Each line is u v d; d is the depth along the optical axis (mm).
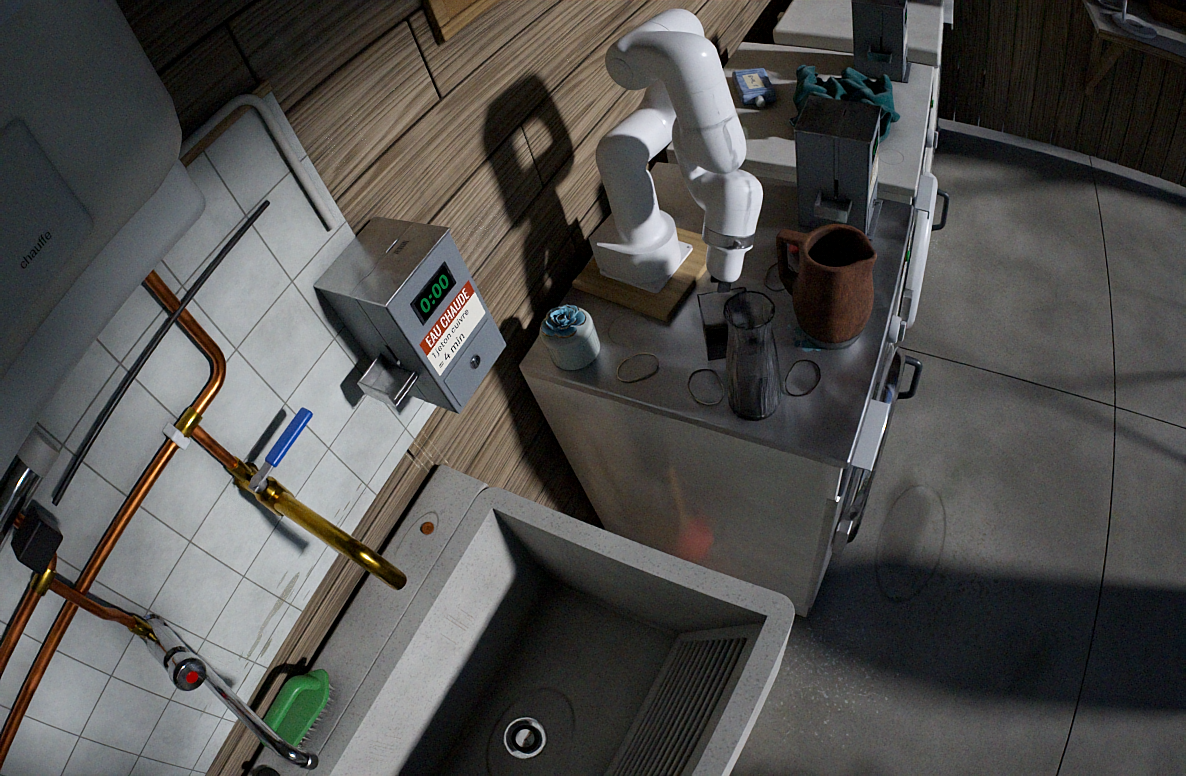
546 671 1094
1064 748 1068
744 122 1431
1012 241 2097
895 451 1742
